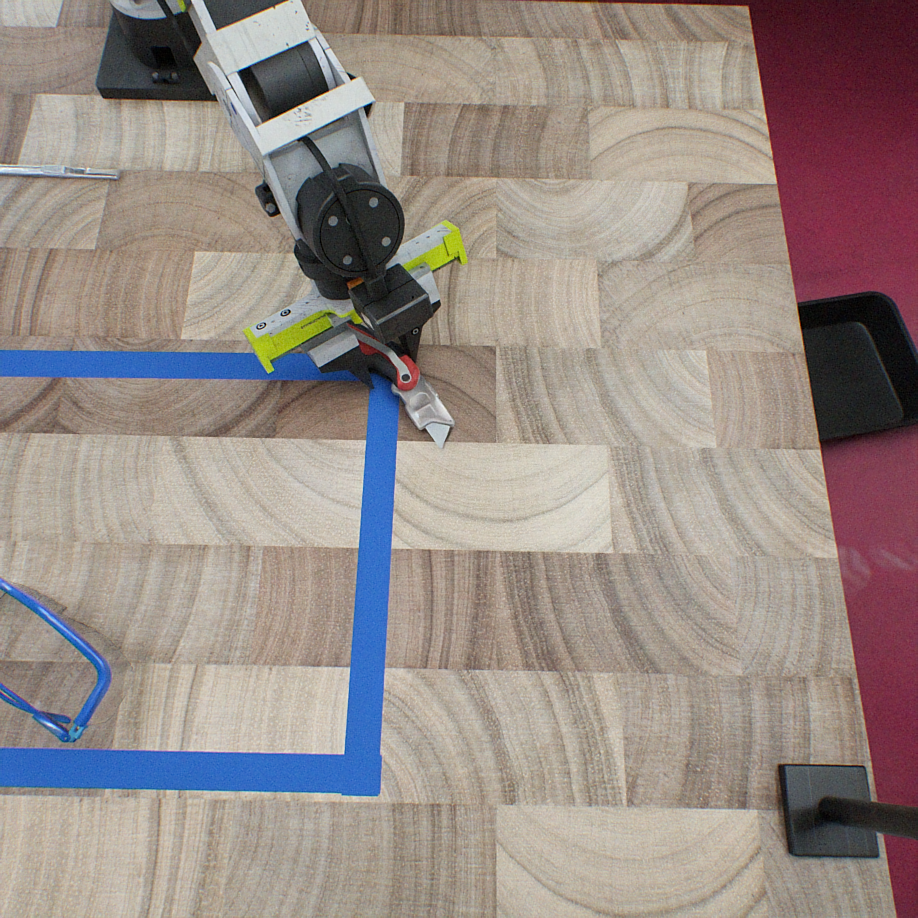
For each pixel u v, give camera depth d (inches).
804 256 62.52
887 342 58.33
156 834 21.61
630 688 23.16
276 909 20.98
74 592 24.02
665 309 27.92
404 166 30.12
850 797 21.71
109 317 27.55
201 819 21.76
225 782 22.10
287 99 18.88
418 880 21.27
